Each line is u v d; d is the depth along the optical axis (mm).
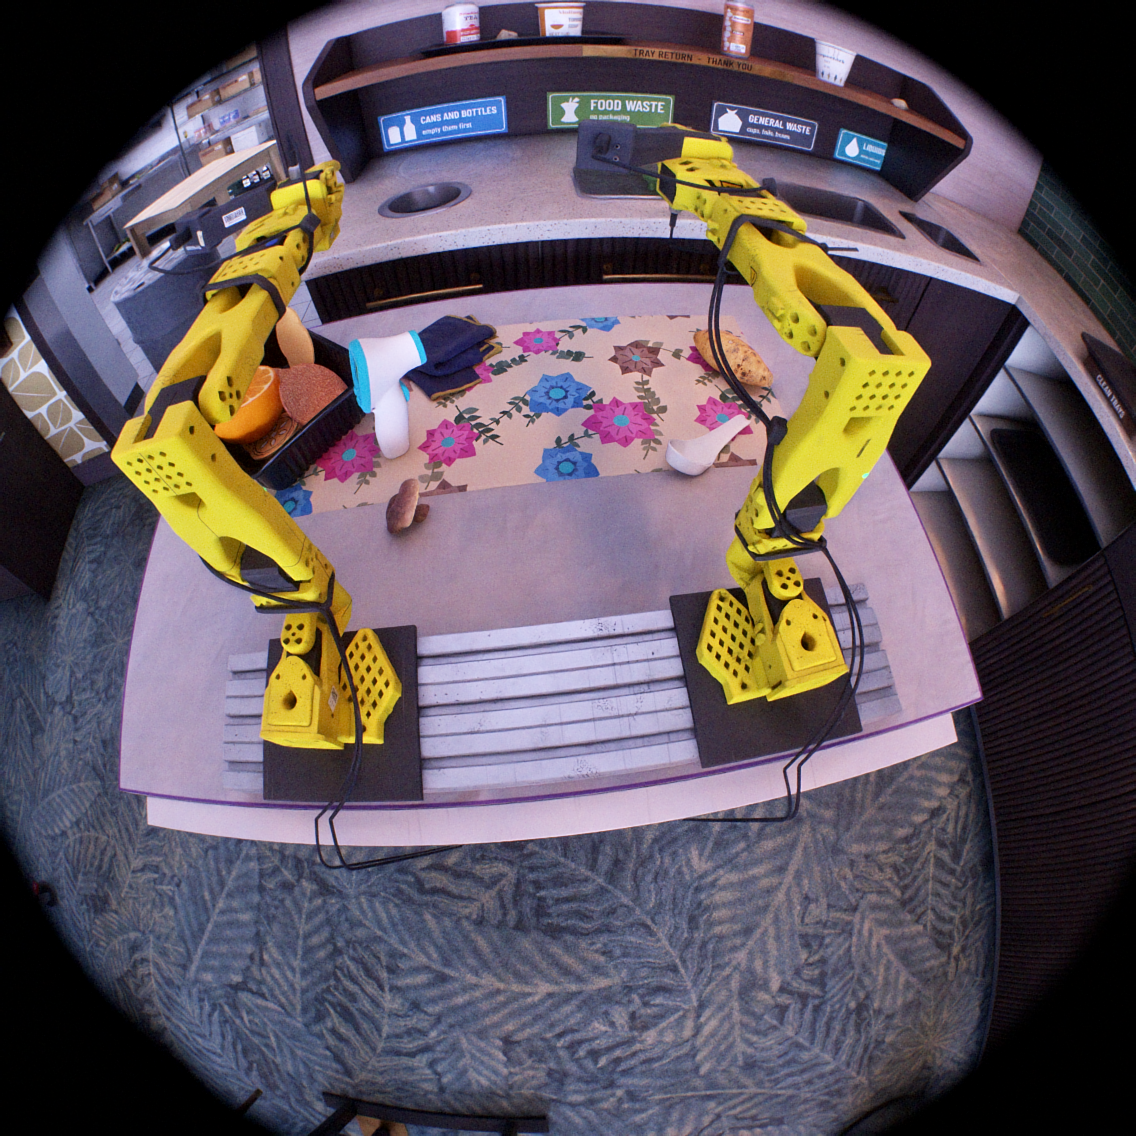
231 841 1058
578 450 525
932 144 674
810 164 885
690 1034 881
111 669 1247
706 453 518
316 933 973
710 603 385
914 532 488
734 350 535
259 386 464
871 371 186
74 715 1160
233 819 361
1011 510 1173
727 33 495
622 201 685
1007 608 1036
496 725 366
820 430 218
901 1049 768
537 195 697
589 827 373
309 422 463
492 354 592
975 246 784
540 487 505
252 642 432
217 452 193
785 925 1000
